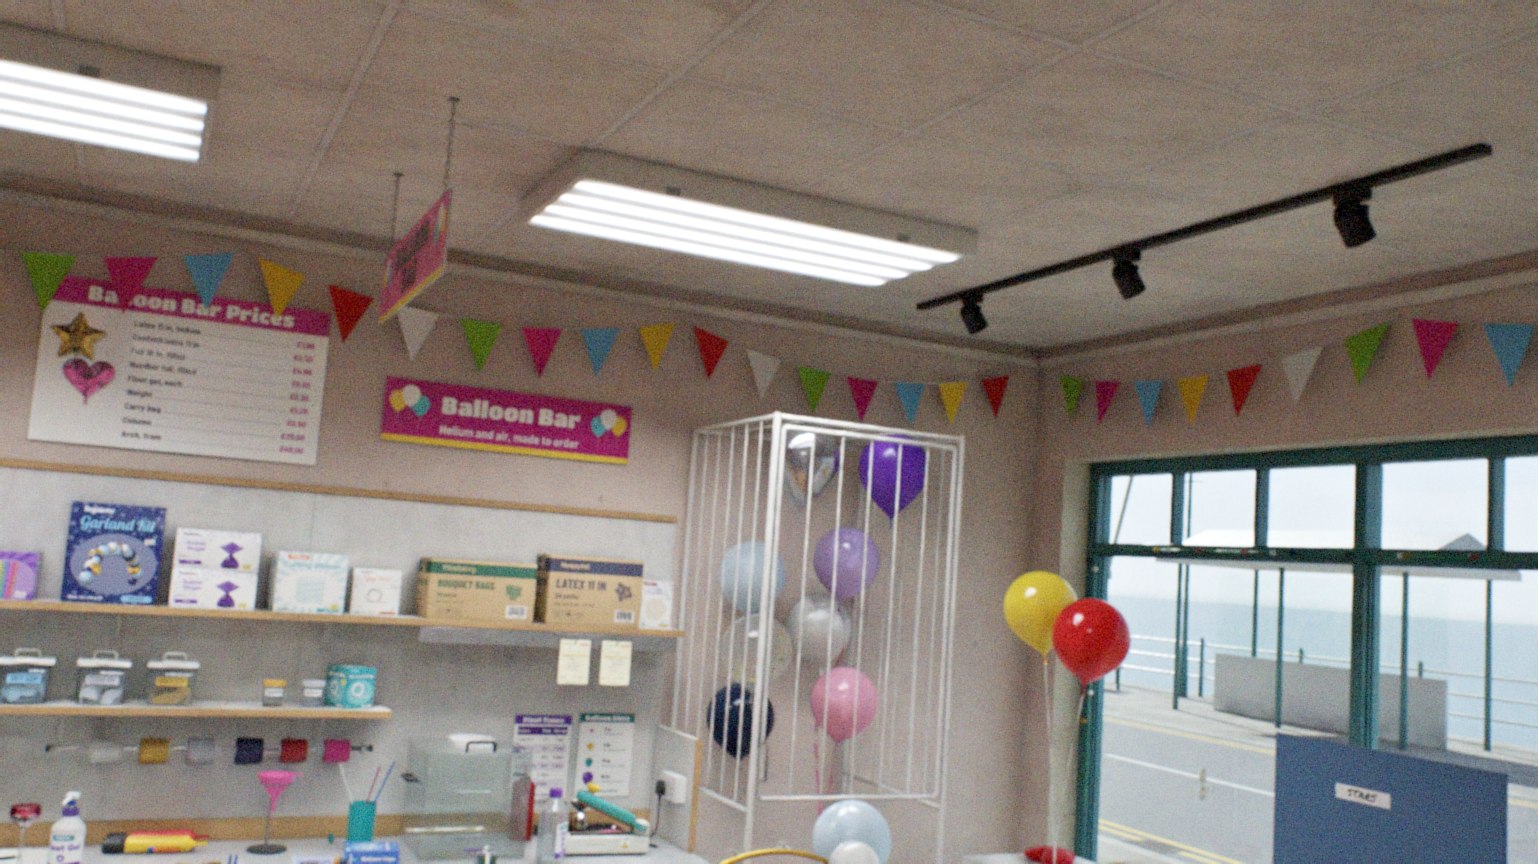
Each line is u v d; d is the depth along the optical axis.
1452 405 3.852
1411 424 3.969
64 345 4.004
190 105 2.987
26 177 3.994
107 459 4.046
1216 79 2.608
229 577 4.003
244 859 3.896
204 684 4.117
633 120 3.091
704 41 2.595
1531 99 2.604
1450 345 3.879
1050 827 5.294
